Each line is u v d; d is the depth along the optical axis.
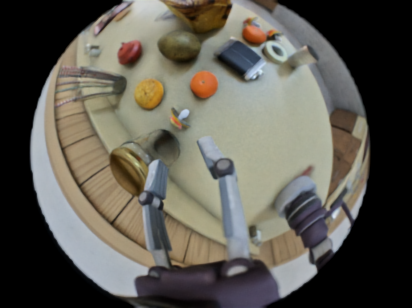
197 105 0.204
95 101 0.172
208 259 0.192
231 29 0.112
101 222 0.086
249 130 0.206
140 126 0.240
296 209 0.170
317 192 0.232
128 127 0.247
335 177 0.315
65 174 0.063
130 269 0.063
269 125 0.193
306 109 0.154
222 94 0.187
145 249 0.112
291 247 0.443
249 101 0.183
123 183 0.128
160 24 0.112
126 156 0.105
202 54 0.156
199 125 0.219
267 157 0.221
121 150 0.106
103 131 0.175
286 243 0.538
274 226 0.337
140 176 0.113
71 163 0.088
